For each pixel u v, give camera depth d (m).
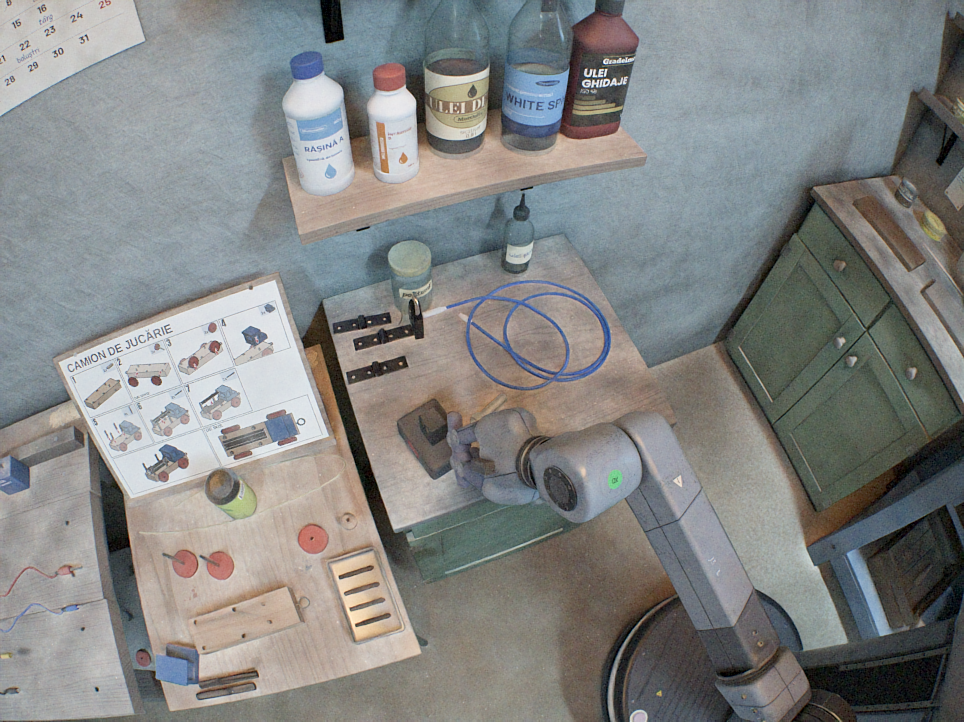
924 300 1.061
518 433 0.603
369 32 0.594
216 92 0.577
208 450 0.891
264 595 0.799
